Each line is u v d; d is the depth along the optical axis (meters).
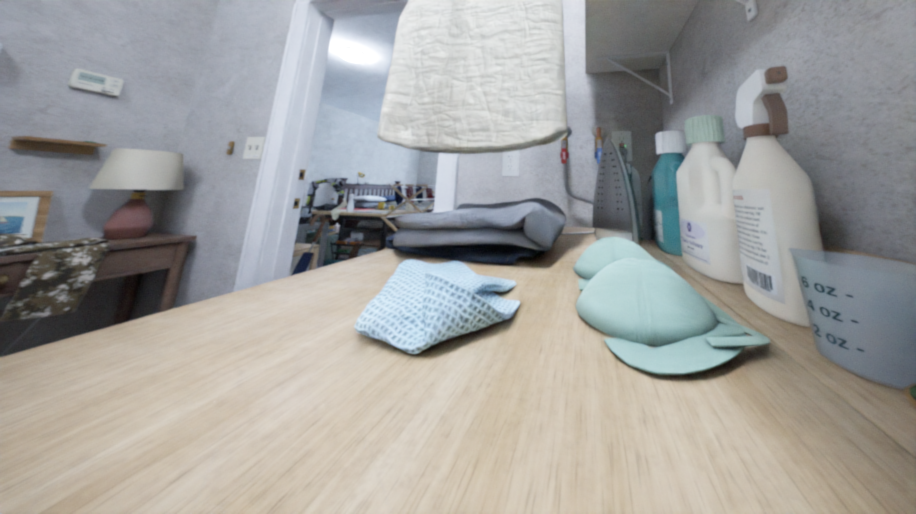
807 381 0.178
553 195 0.988
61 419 0.138
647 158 0.949
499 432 0.136
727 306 0.300
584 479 0.114
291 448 0.125
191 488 0.108
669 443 0.131
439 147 0.598
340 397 0.156
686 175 0.459
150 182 1.191
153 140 1.361
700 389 0.168
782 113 0.287
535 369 0.184
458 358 0.195
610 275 0.265
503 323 0.247
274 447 0.125
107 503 0.102
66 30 1.137
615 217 0.644
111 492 0.106
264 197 1.250
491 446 0.128
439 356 0.196
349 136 5.818
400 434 0.133
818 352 0.211
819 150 0.320
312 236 3.366
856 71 0.275
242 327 0.231
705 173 0.439
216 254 1.263
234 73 1.468
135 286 1.262
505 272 0.403
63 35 1.130
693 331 0.218
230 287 1.213
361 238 5.189
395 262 0.446
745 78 0.465
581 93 1.041
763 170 0.292
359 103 5.199
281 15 1.482
